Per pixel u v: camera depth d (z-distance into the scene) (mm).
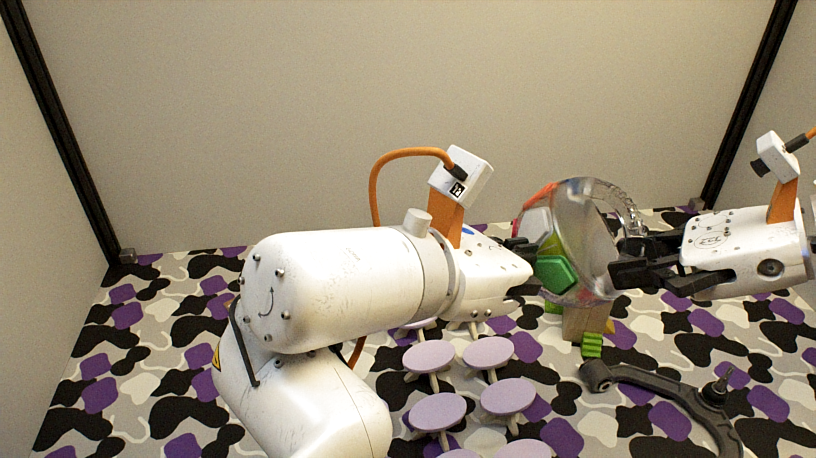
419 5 979
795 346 1009
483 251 433
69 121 1010
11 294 827
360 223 1272
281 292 296
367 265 325
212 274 1180
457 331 1048
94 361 982
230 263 1210
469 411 903
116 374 959
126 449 841
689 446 845
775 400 911
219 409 904
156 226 1190
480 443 855
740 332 1040
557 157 1239
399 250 352
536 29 1040
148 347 1011
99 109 1006
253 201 1188
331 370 327
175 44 955
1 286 804
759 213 477
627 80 1140
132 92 996
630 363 982
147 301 1111
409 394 930
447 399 856
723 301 1110
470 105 1123
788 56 1090
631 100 1173
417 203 1260
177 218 1185
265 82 1025
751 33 1111
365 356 998
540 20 1030
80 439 853
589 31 1058
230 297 1122
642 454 836
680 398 895
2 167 832
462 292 391
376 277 327
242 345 329
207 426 877
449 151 392
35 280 900
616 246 573
